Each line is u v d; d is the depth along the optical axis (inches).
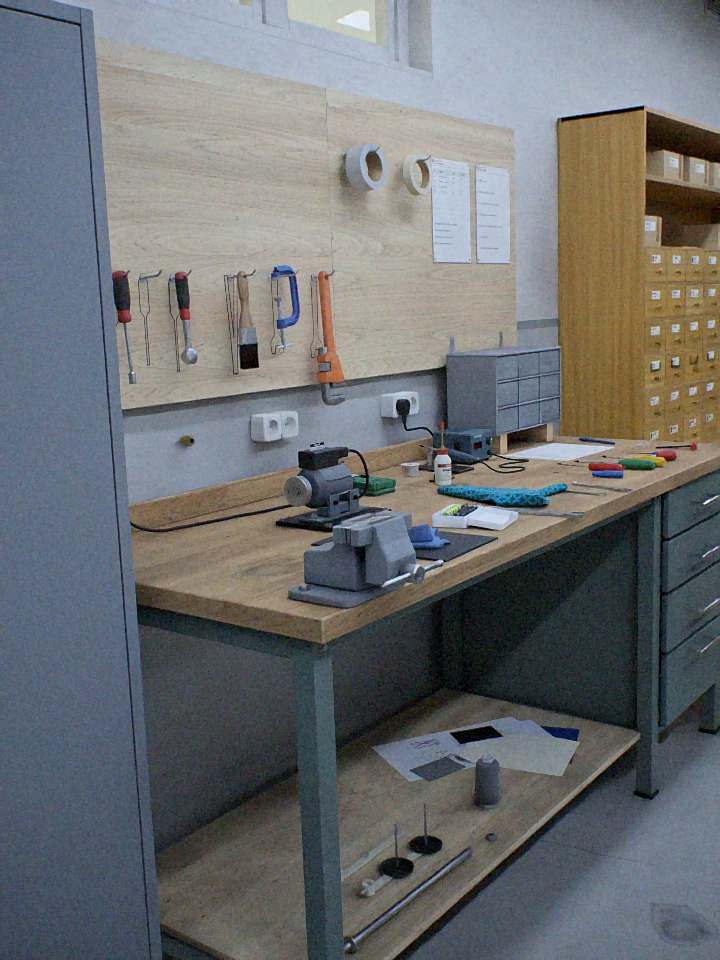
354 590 64.91
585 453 121.01
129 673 66.06
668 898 93.81
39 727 60.78
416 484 105.11
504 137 131.89
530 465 114.29
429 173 115.09
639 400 144.53
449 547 77.30
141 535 86.03
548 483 103.01
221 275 93.89
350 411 112.67
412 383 121.74
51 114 58.49
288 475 102.35
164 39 88.42
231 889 84.34
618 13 158.99
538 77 140.53
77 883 63.84
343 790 100.73
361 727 118.46
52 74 58.35
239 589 68.59
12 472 58.11
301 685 64.89
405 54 121.38
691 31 183.13
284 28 105.41
